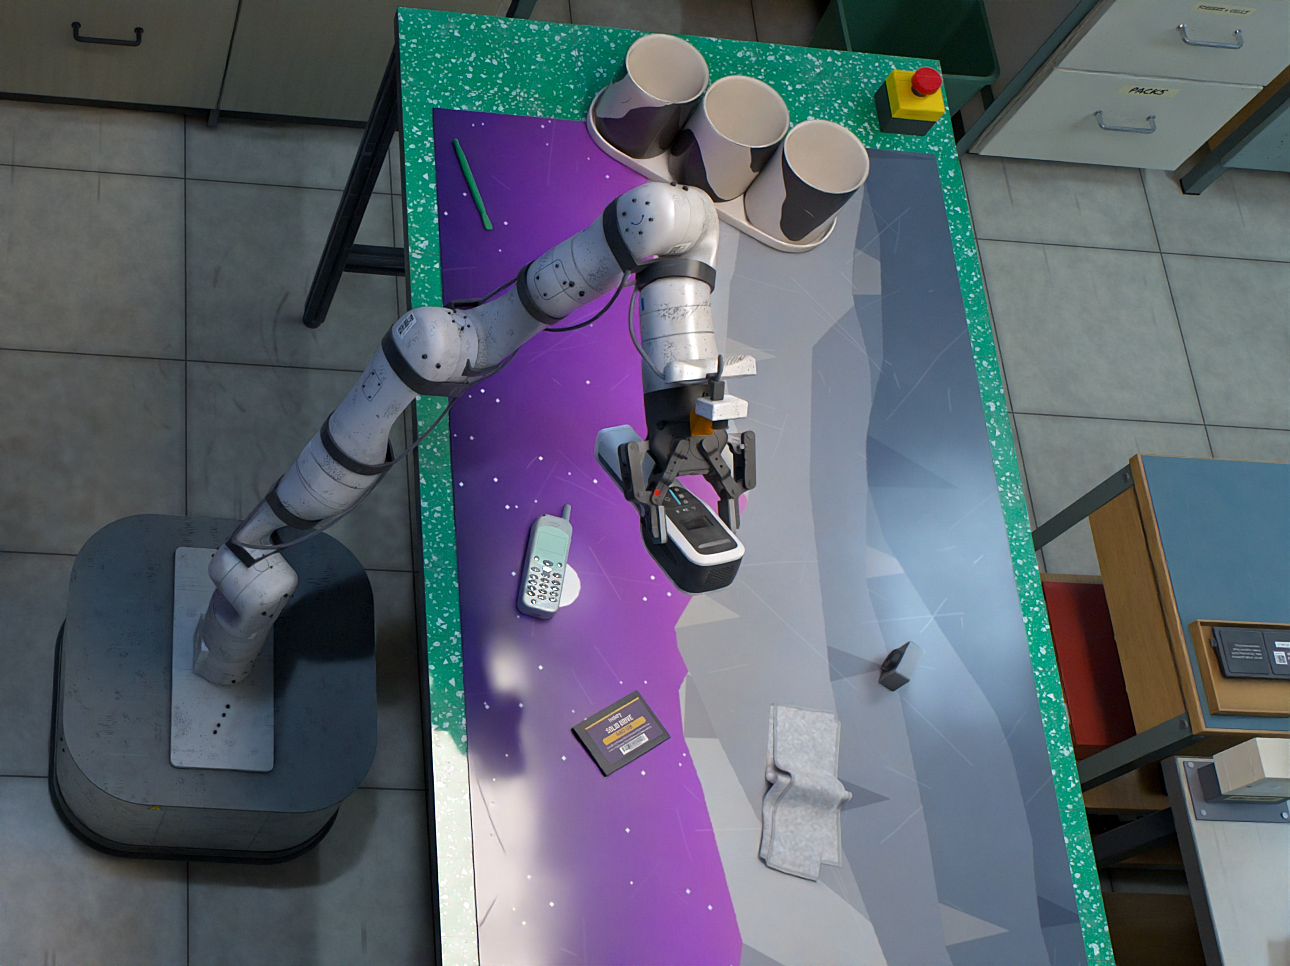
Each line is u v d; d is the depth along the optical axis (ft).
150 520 8.125
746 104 7.205
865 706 6.524
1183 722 6.648
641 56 7.220
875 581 6.736
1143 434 10.270
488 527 6.607
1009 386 10.276
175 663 7.834
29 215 9.846
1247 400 10.465
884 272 7.314
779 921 6.156
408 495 9.476
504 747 6.273
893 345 7.176
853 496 6.871
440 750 6.247
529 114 7.402
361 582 8.145
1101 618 7.762
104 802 7.801
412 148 7.254
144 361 9.581
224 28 9.305
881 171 7.520
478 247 7.093
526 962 5.980
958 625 6.710
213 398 9.549
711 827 6.259
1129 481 7.038
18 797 8.553
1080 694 7.600
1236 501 6.945
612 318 7.046
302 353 9.732
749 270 7.227
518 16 9.549
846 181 7.155
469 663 6.381
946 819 6.391
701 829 6.251
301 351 9.736
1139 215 10.909
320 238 10.043
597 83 7.515
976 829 6.391
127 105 10.124
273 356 9.700
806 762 6.386
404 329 5.996
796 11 11.188
